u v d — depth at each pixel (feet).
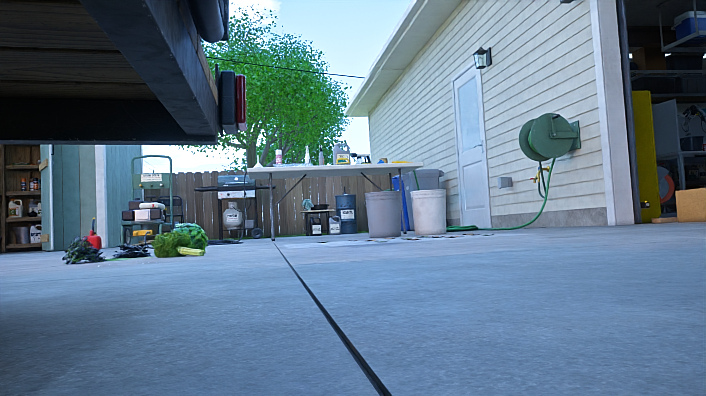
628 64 14.169
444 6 23.872
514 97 18.887
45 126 3.088
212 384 0.992
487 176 21.306
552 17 16.215
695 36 22.346
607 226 13.111
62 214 21.936
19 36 2.154
